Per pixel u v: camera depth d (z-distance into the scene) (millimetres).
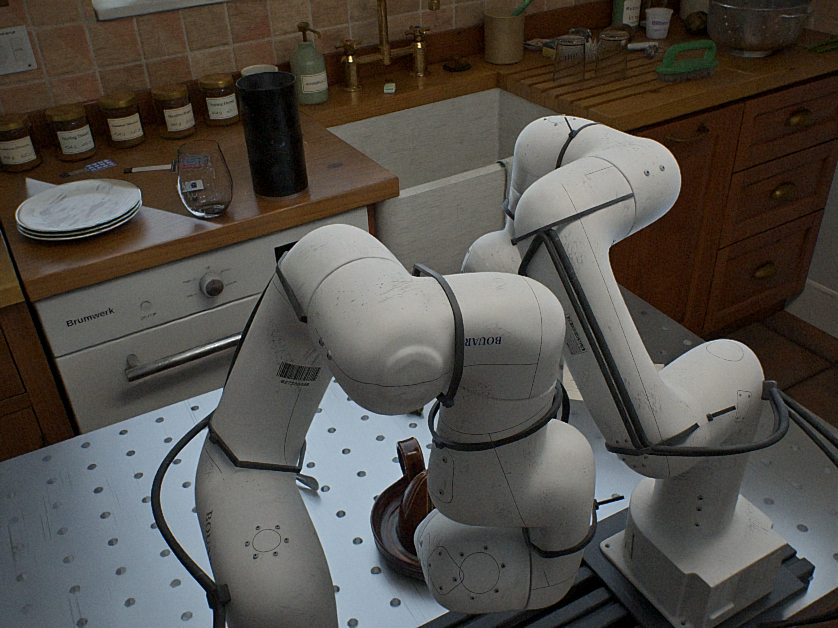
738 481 763
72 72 1673
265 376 602
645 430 646
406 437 1121
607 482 1035
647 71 1966
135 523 1008
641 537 813
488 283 512
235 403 611
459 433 555
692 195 1999
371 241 554
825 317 2472
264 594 532
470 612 626
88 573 946
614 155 684
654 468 660
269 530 560
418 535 713
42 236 1304
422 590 907
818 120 2139
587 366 657
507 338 500
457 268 1673
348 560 946
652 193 683
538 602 634
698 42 1862
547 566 616
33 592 926
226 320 1462
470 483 567
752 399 702
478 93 2015
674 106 1789
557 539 598
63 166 1600
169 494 1048
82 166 1596
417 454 997
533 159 751
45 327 1288
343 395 1205
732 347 718
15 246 1317
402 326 468
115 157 1629
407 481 1012
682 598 787
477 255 817
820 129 2151
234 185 1488
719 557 780
